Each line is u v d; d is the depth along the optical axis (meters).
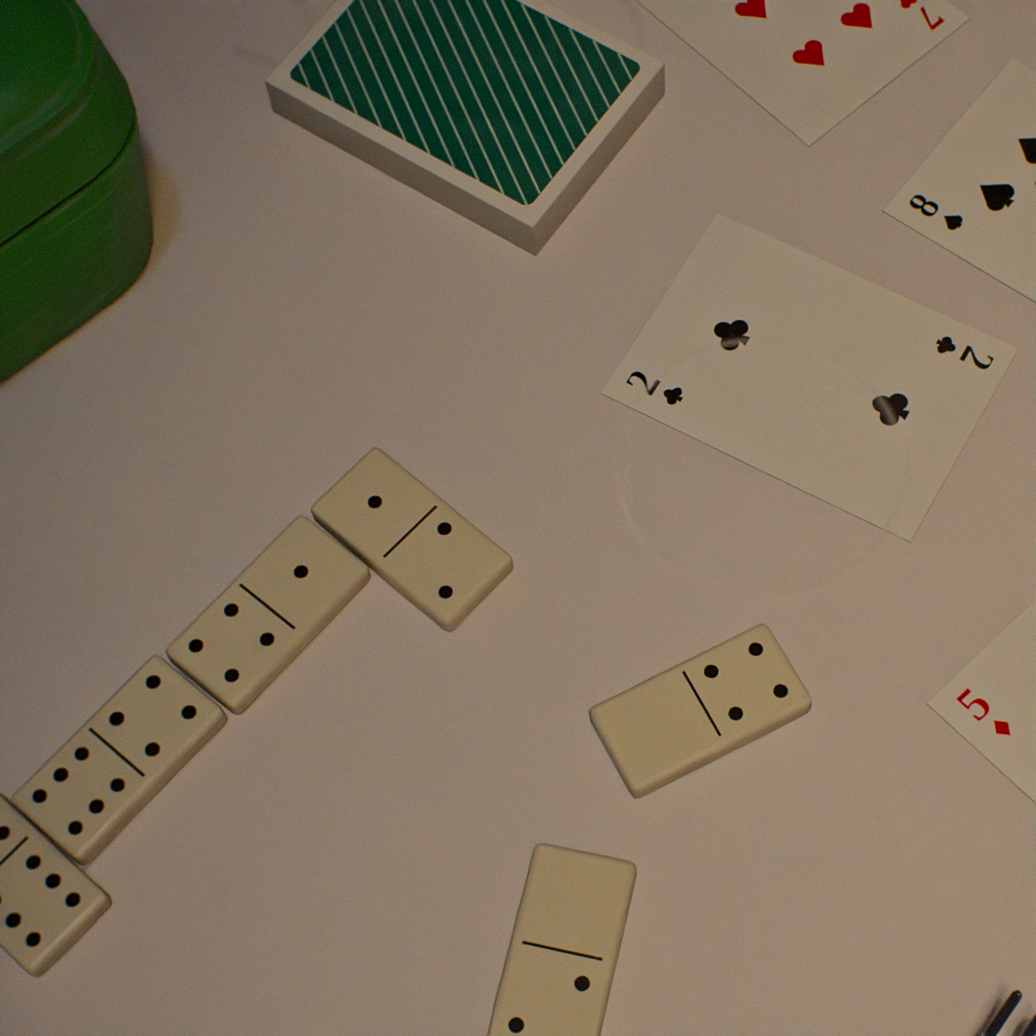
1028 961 0.447
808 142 0.540
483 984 0.448
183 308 0.523
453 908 0.455
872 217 0.530
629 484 0.499
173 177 0.541
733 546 0.491
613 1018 0.444
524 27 0.542
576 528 0.494
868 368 0.510
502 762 0.470
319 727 0.474
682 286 0.522
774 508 0.495
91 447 0.507
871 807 0.463
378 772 0.469
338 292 0.524
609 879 0.449
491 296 0.523
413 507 0.489
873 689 0.475
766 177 0.536
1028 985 0.445
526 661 0.480
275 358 0.517
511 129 0.528
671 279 0.524
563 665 0.479
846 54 0.552
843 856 0.458
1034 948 0.448
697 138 0.542
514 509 0.497
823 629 0.482
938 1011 0.443
